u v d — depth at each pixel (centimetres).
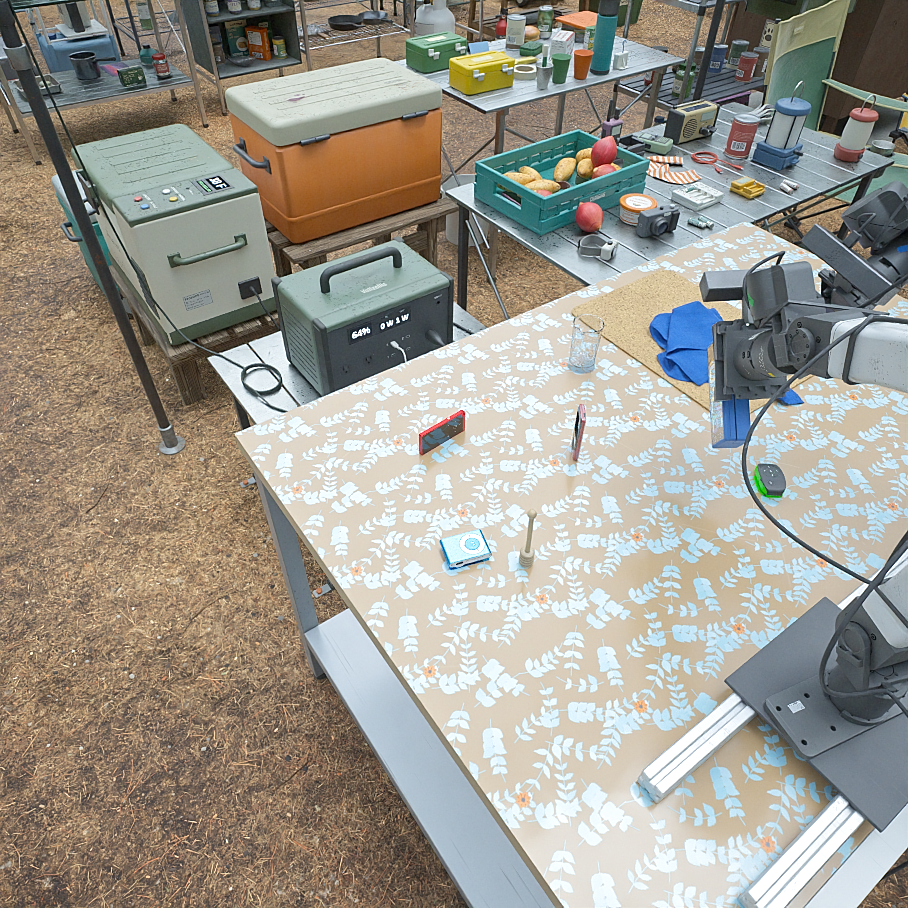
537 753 77.0
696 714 80.4
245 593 185.2
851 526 100.3
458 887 120.2
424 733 136.1
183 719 161.0
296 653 173.1
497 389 120.8
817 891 69.6
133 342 192.9
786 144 206.3
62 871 139.0
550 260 172.2
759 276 76.7
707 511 101.9
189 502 207.2
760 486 104.5
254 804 148.2
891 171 289.6
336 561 94.8
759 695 78.3
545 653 85.5
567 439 112.2
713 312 135.2
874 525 100.5
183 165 206.9
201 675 168.7
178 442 223.3
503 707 80.6
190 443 224.7
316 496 103.0
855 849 71.1
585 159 194.4
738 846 70.7
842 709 75.8
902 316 138.2
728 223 185.9
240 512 204.7
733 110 245.0
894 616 65.9
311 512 100.8
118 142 218.3
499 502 102.6
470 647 86.0
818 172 209.4
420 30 484.1
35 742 156.9
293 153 217.2
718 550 97.0
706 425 115.0
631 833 71.4
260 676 168.7
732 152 214.5
